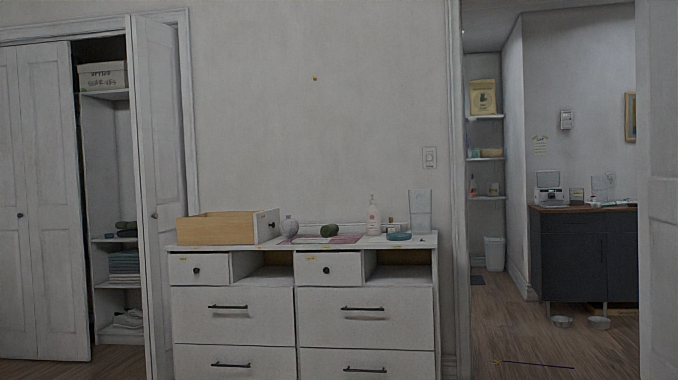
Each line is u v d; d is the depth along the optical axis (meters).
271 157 2.851
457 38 2.612
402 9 2.668
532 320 3.676
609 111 3.989
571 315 3.754
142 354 3.313
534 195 4.130
